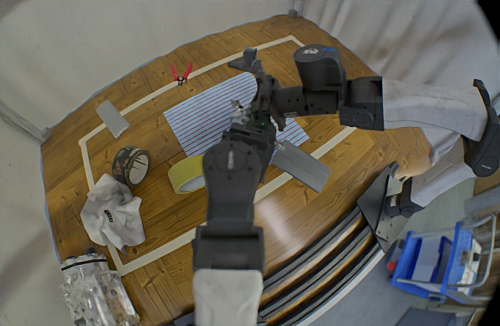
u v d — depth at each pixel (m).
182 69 0.688
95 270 0.360
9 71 0.337
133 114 0.628
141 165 0.537
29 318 0.202
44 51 0.400
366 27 0.542
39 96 0.509
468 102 0.080
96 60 0.577
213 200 0.167
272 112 0.312
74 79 0.579
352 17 0.566
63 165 0.583
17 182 0.419
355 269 0.374
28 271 0.300
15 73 0.363
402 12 0.326
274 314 0.360
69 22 0.386
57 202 0.533
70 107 0.662
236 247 0.191
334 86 0.228
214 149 0.198
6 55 0.289
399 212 0.337
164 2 0.529
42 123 0.617
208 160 0.188
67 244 0.478
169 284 0.432
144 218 0.499
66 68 0.519
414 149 0.500
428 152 0.487
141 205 0.513
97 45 0.526
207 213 0.198
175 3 0.555
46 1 0.268
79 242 0.480
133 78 0.698
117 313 0.329
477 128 0.074
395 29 0.410
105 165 0.567
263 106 0.303
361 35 0.595
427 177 0.234
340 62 0.211
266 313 0.367
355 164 0.506
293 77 0.638
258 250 0.185
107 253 0.467
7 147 0.417
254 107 0.306
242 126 0.288
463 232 0.426
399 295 0.902
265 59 0.680
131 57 0.667
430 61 0.339
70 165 0.580
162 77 0.681
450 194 1.110
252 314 0.121
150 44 0.663
